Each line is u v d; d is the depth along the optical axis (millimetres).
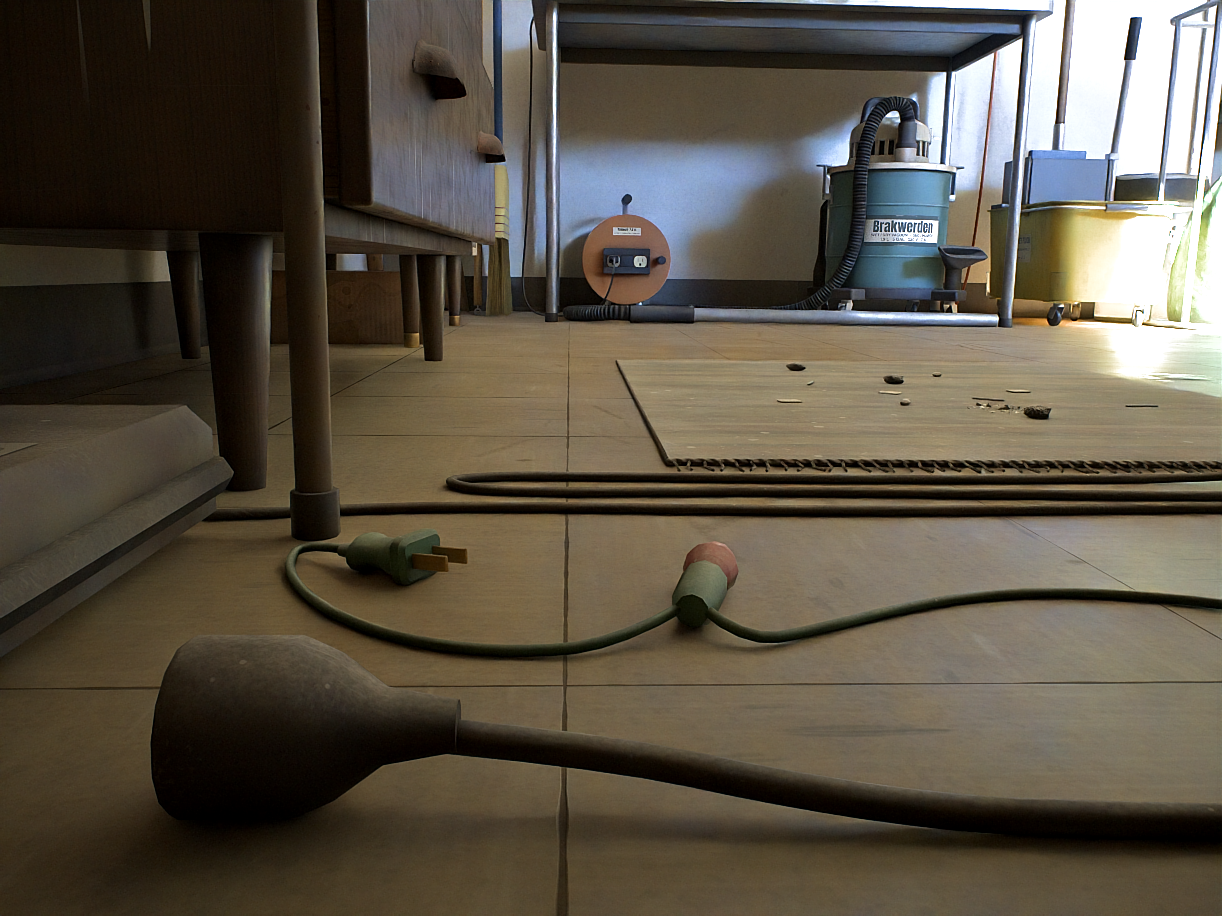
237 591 385
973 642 343
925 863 214
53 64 482
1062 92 2653
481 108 1130
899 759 260
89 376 1103
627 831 225
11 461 315
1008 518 518
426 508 510
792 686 304
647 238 2688
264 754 210
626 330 2074
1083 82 2853
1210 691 305
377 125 522
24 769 248
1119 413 884
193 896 199
